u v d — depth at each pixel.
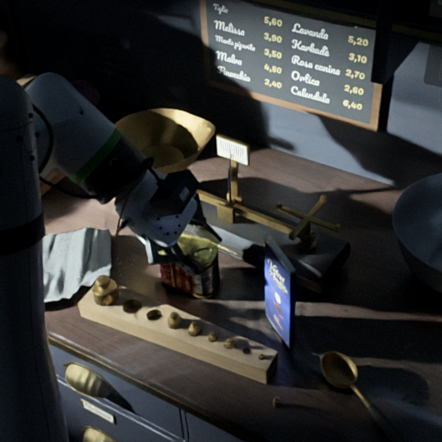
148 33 1.539
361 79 1.320
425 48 1.237
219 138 1.231
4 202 0.645
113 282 1.202
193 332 1.139
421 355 1.137
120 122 1.343
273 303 1.150
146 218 1.126
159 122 1.372
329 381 1.090
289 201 1.417
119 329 1.197
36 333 0.715
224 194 1.441
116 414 1.327
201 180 1.477
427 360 1.130
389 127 1.365
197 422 1.184
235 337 1.138
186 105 1.604
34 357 0.717
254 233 1.272
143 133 1.368
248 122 1.539
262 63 1.413
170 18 1.484
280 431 1.049
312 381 1.109
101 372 1.259
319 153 1.488
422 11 1.036
